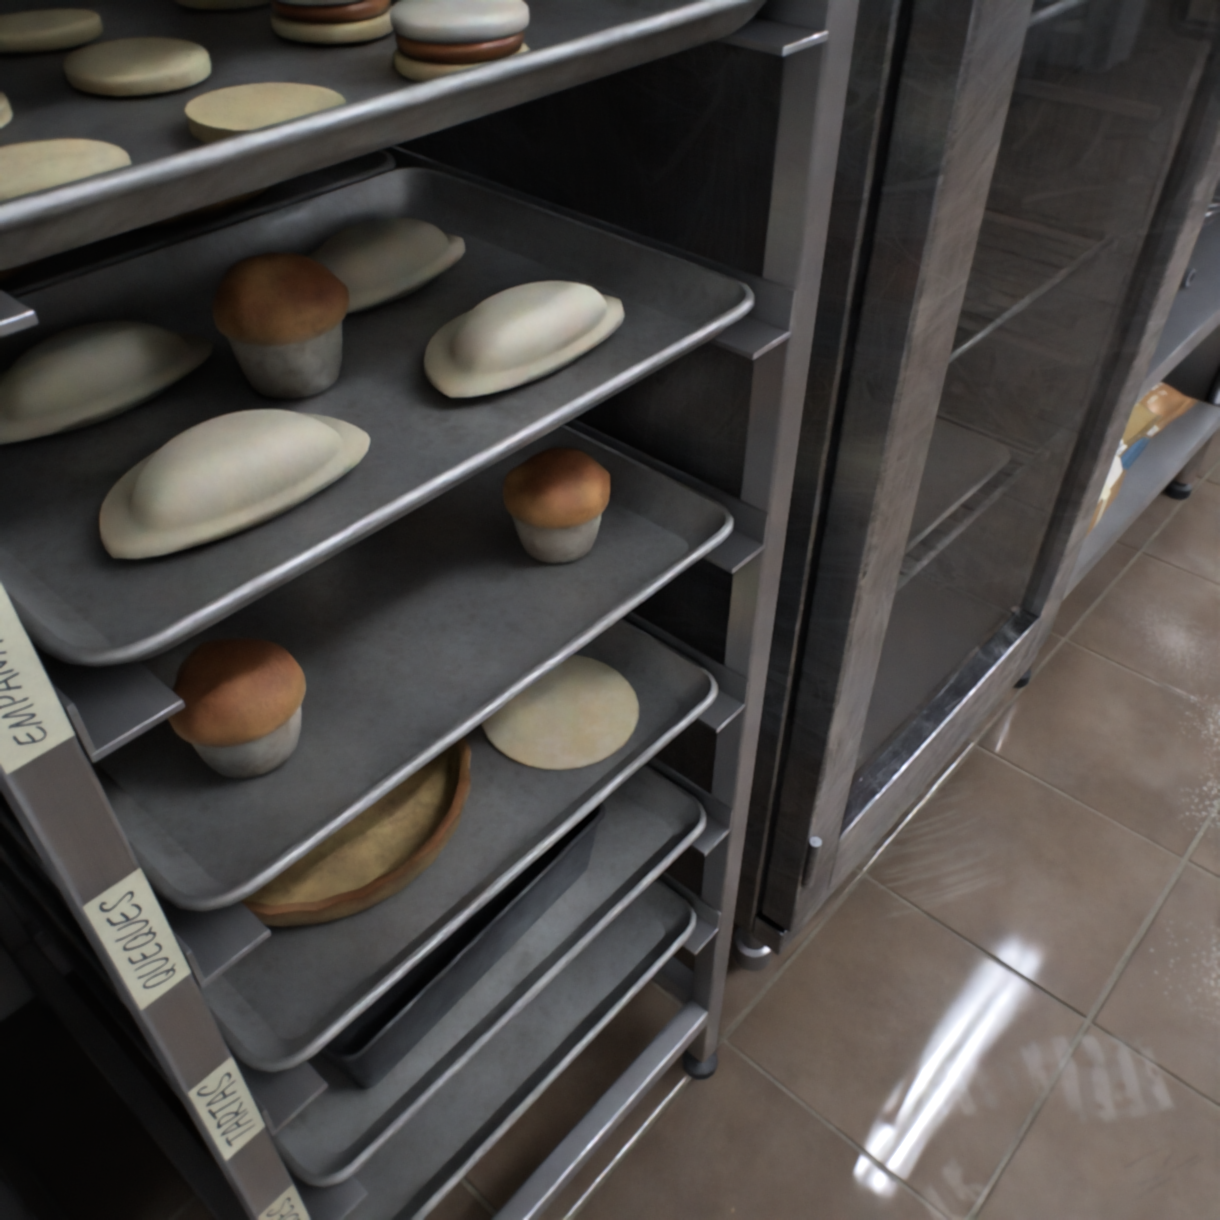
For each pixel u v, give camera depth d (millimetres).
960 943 1329
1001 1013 1261
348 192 700
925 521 1184
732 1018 1256
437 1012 753
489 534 707
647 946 986
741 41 496
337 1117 724
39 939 1177
